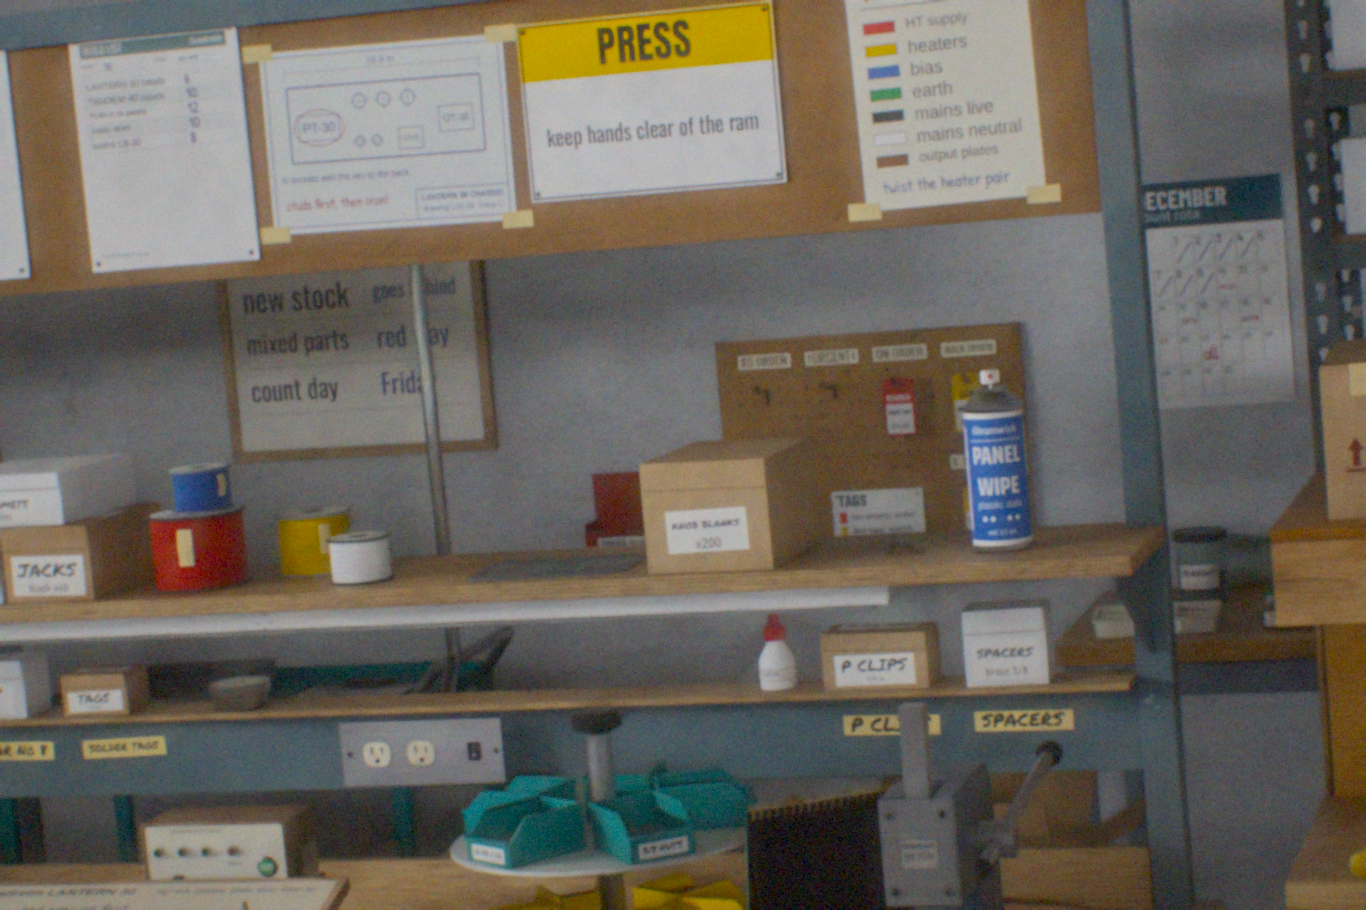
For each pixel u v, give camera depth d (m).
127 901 3.423
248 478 6.296
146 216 3.826
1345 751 3.669
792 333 5.942
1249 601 5.568
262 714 3.789
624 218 3.661
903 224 3.568
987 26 3.513
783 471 3.484
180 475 3.676
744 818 3.451
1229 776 5.812
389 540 6.227
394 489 6.210
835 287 5.908
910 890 2.877
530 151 3.678
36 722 3.877
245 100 3.776
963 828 2.891
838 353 5.895
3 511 3.718
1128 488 3.510
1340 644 3.655
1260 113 5.647
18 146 3.868
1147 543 3.406
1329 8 4.051
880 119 3.560
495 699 3.731
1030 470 5.831
